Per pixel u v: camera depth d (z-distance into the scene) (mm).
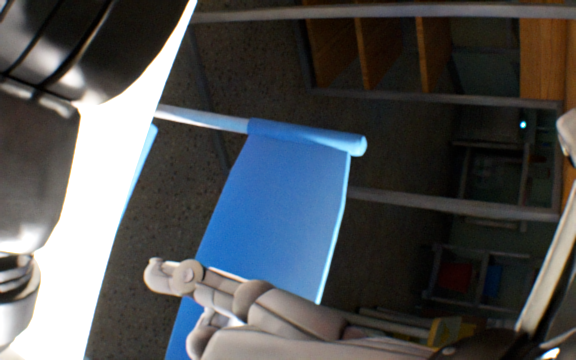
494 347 98
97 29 92
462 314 3478
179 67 1232
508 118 4097
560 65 1339
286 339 134
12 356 179
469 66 3911
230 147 1442
